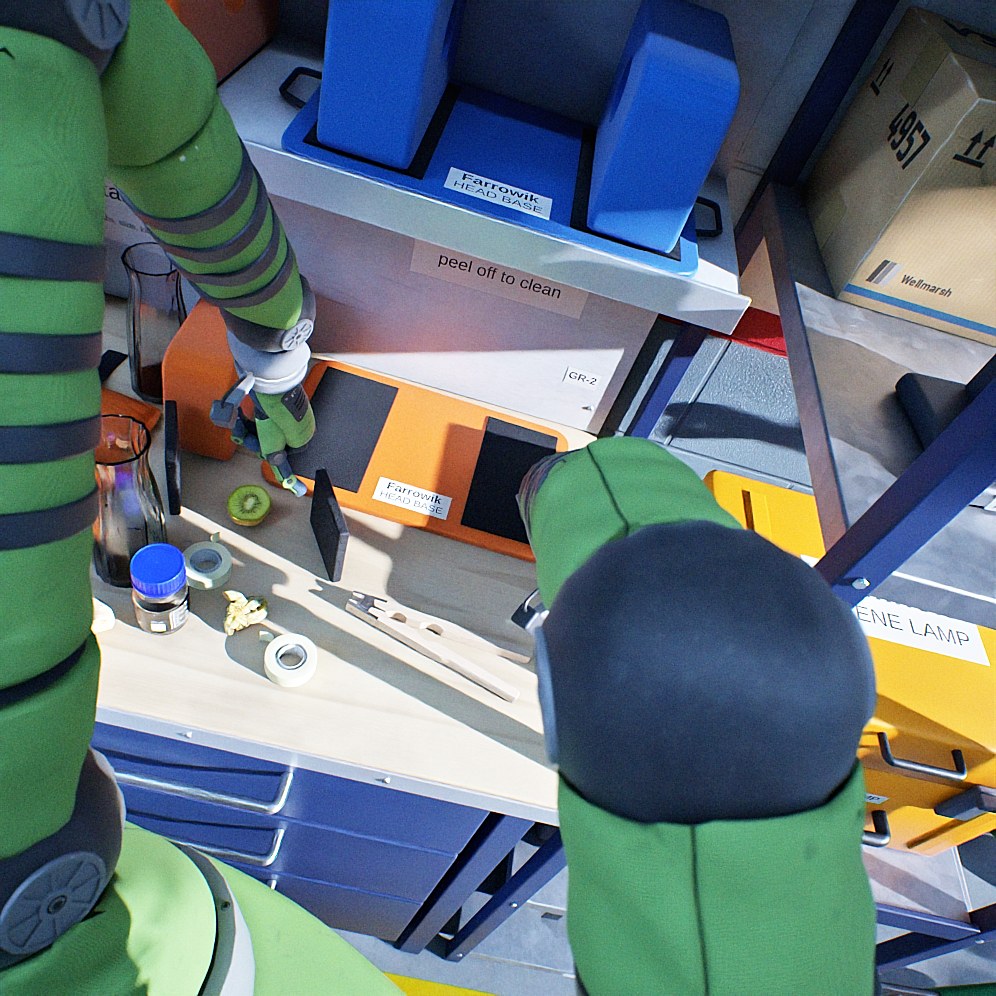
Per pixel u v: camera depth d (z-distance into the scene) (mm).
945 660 917
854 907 226
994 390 432
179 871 488
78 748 367
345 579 952
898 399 667
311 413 808
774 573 224
